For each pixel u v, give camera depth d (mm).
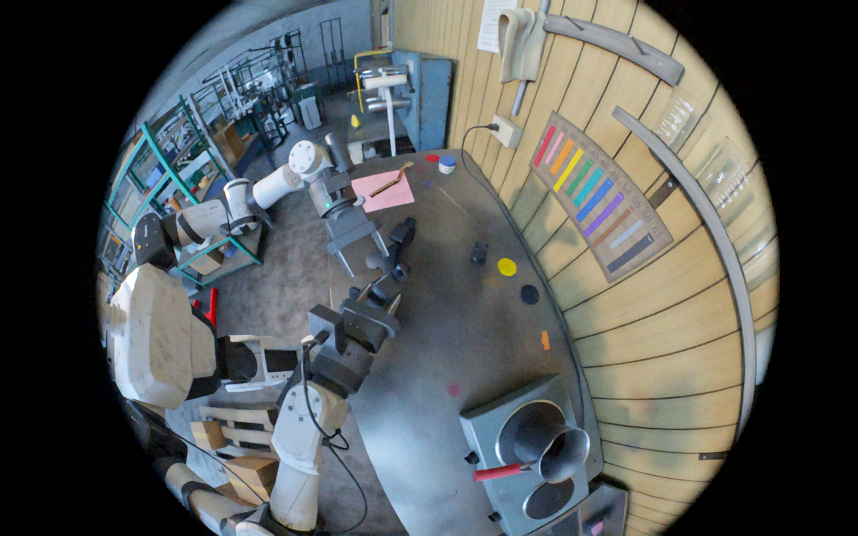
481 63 479
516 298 552
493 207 700
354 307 337
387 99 776
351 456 901
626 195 264
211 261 1133
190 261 880
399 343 480
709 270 116
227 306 1218
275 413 915
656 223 214
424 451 366
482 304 539
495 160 688
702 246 126
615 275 342
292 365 554
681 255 175
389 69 831
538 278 586
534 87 356
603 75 169
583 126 294
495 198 714
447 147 1089
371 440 367
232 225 301
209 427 528
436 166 786
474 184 749
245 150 1038
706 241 116
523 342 499
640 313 286
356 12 2119
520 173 581
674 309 199
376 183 718
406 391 431
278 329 1218
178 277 1218
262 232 1583
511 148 573
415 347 479
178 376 111
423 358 469
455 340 493
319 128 2589
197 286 1185
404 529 630
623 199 274
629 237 285
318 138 2404
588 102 246
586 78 210
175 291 159
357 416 391
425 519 262
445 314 521
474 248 572
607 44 99
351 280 542
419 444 373
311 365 246
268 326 1215
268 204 349
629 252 293
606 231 341
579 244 439
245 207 316
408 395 427
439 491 312
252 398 942
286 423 159
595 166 311
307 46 2643
